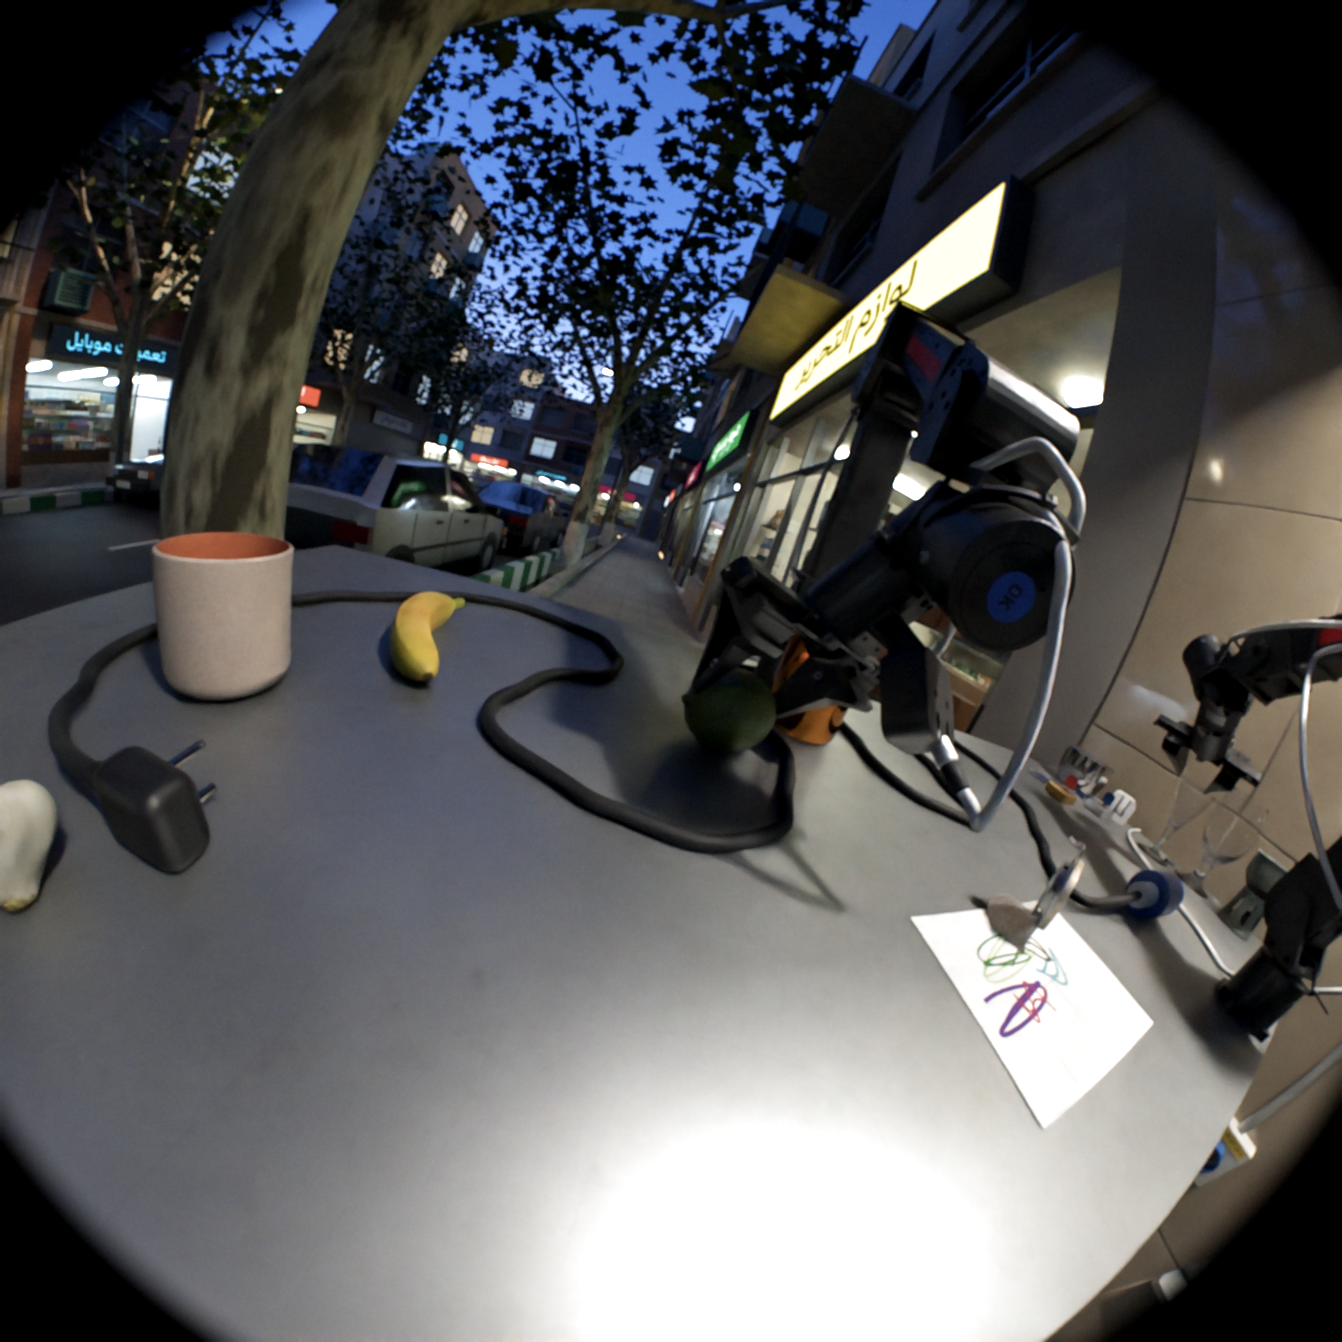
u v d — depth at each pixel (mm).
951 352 174
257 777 136
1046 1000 139
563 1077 88
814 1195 65
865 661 241
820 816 265
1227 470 374
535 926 134
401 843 144
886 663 193
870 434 343
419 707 233
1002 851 288
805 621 253
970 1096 94
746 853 209
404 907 120
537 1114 76
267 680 178
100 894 60
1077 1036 116
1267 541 309
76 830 67
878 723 525
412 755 193
